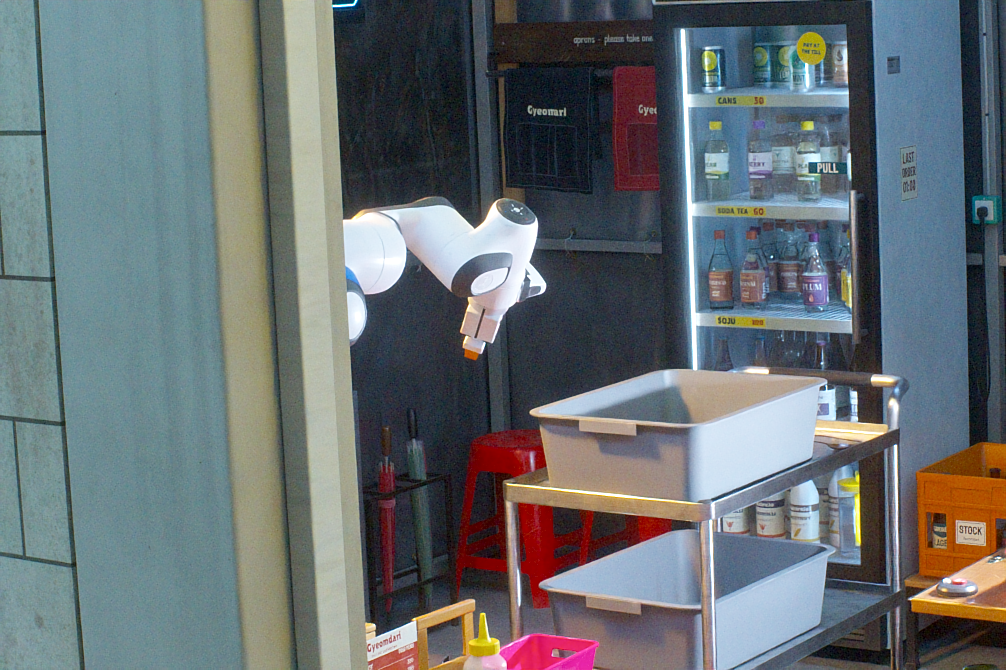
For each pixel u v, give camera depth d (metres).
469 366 7.432
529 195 7.373
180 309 1.188
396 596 7.152
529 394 7.463
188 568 1.207
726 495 4.317
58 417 1.249
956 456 6.293
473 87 7.380
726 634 4.338
